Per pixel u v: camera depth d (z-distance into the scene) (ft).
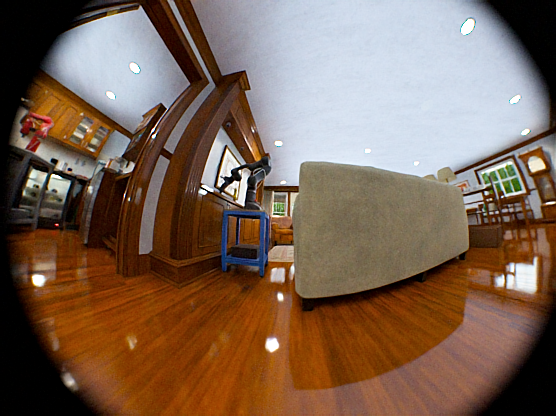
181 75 2.258
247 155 7.261
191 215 2.188
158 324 0.542
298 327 1.071
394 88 2.740
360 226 1.576
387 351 0.448
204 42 1.384
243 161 7.744
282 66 2.868
